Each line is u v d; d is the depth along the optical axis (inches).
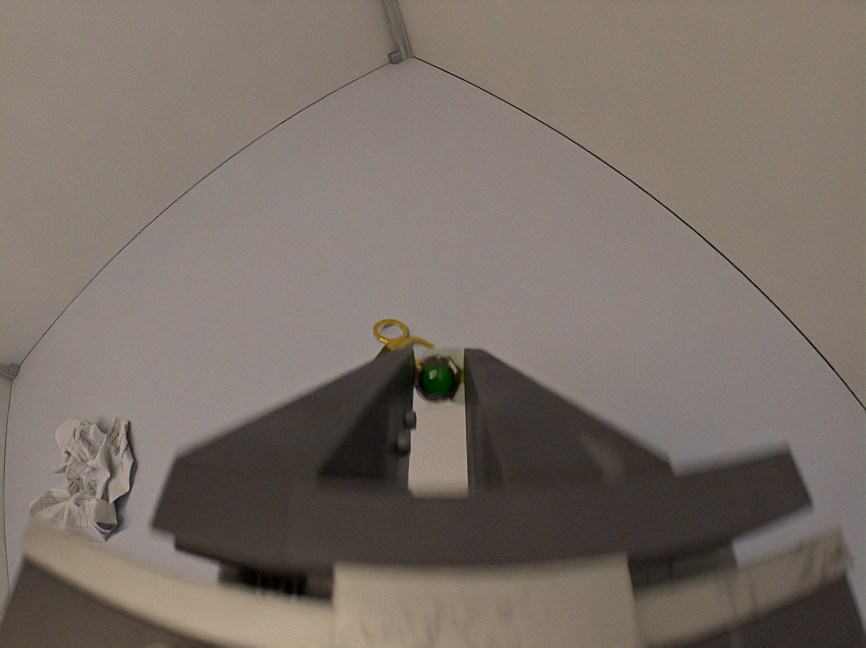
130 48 11.52
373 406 2.33
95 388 13.87
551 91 13.06
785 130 6.05
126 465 10.94
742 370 8.75
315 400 2.28
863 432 6.77
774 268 8.65
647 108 9.65
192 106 15.98
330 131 18.20
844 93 4.19
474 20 13.55
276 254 14.53
